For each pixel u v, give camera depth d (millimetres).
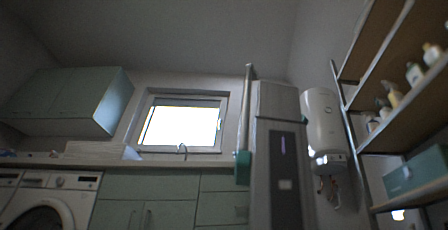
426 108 810
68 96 1337
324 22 1699
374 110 1344
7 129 1170
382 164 1494
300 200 715
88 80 1466
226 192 1106
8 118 1090
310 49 1992
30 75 1324
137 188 982
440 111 842
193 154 1738
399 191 872
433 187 607
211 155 1771
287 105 950
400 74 1052
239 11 1688
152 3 1464
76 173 907
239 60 2179
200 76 2220
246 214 1074
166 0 1473
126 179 986
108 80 1523
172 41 1833
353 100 1190
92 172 940
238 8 1662
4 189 727
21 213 684
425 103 776
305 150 839
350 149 2040
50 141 1388
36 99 1227
